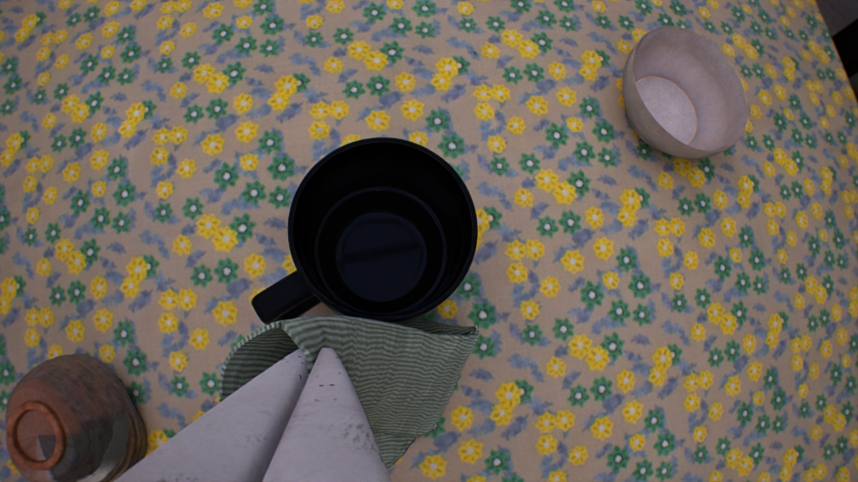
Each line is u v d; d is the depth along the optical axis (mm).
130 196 323
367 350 207
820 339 358
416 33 369
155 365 304
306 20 363
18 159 318
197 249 322
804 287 365
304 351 156
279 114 346
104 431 252
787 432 339
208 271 320
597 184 360
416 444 313
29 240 308
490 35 376
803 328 358
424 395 274
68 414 239
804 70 414
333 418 119
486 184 351
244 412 120
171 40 349
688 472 325
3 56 332
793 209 378
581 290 343
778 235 371
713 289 355
